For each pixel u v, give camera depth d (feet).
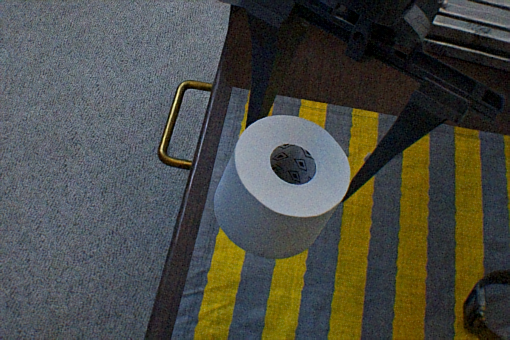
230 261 2.573
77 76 5.858
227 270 2.549
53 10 6.332
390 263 2.599
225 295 2.485
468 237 2.685
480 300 2.378
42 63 5.925
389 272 2.575
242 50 3.255
